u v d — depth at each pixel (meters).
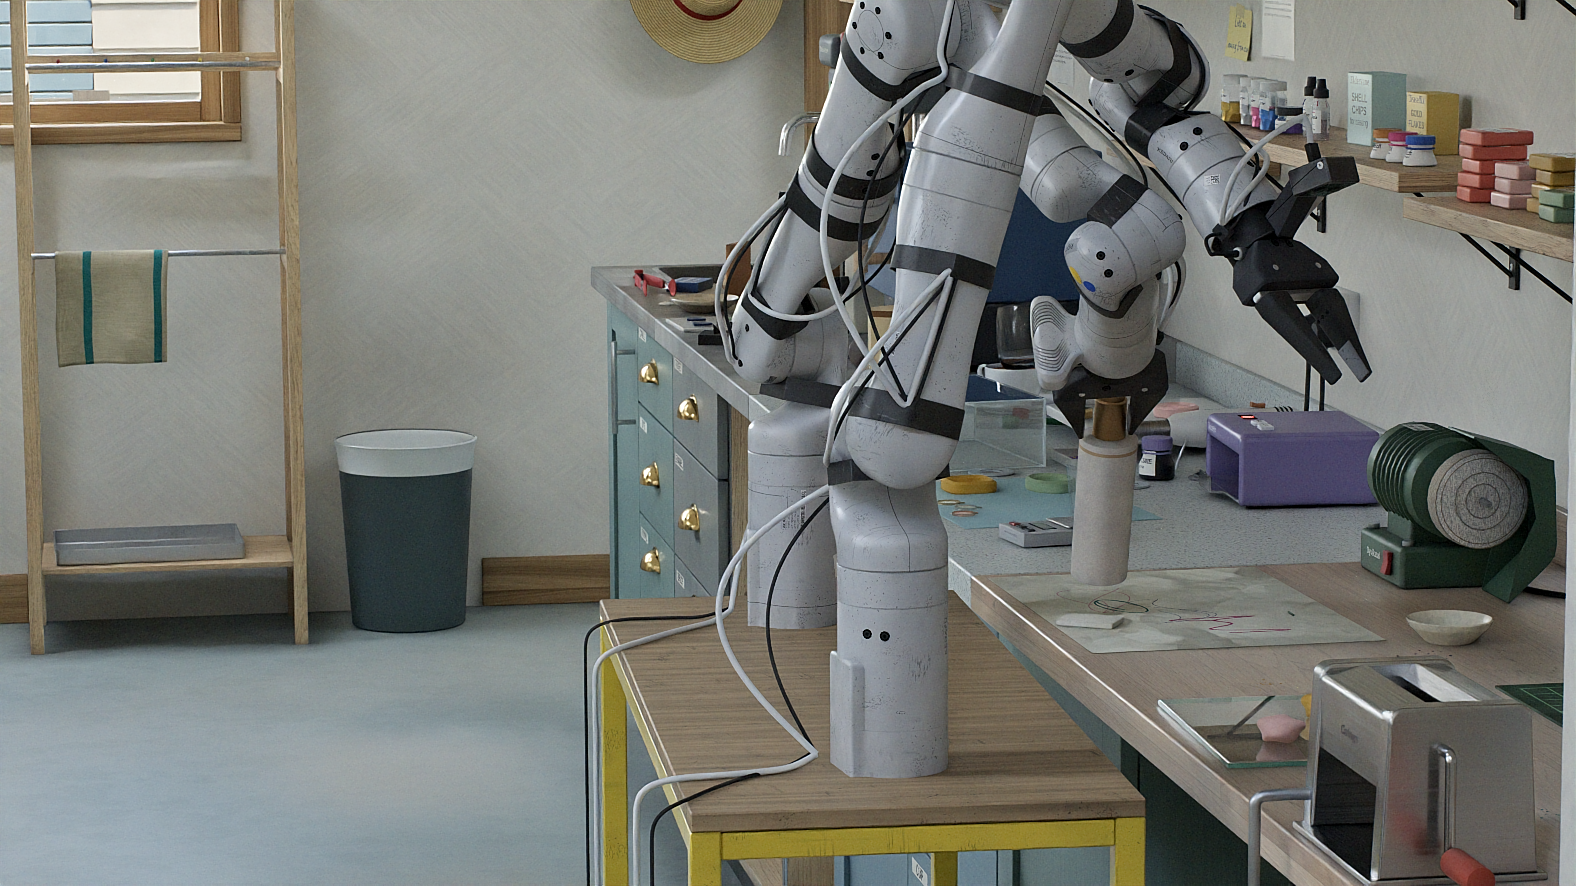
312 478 8.886
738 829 3.148
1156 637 3.900
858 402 3.216
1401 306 4.838
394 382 8.887
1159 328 3.612
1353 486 4.677
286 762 7.422
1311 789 3.108
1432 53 4.697
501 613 8.895
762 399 5.664
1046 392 5.723
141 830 6.903
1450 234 4.653
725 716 3.501
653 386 6.954
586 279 8.928
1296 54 5.235
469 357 8.908
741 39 8.837
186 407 8.817
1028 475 4.945
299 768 7.372
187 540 8.779
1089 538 3.784
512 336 8.917
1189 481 4.890
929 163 3.204
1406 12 4.787
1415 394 4.795
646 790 3.246
